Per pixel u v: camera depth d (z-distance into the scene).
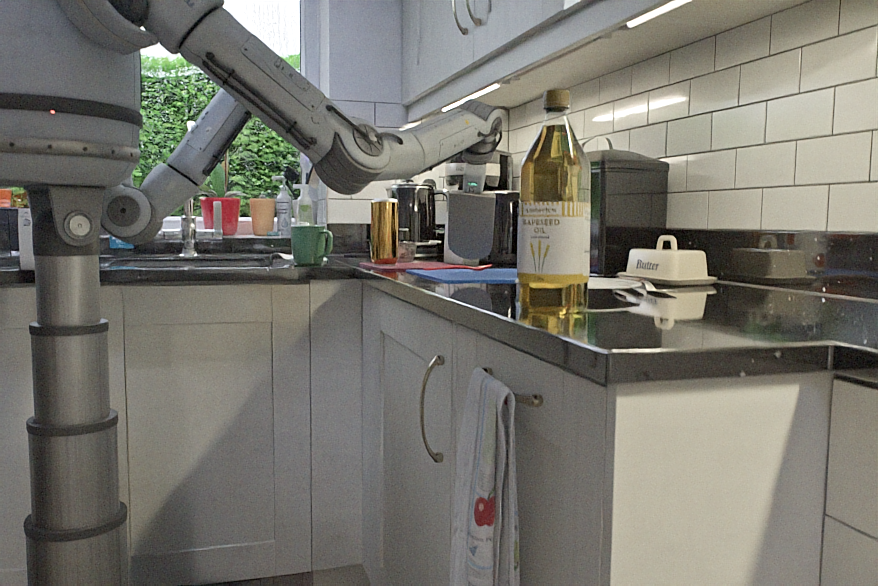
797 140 1.283
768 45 1.342
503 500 0.901
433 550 1.321
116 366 1.707
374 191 2.438
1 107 1.077
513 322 0.868
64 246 1.236
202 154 1.434
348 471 1.889
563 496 0.808
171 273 1.699
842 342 0.730
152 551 1.777
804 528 0.778
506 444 0.888
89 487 1.271
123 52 1.120
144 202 1.403
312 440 1.855
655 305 1.039
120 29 1.050
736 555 0.756
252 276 1.751
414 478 1.436
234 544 1.831
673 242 1.413
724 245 1.452
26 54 1.082
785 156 1.308
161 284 1.738
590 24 1.277
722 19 1.374
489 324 0.943
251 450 1.821
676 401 0.718
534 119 2.306
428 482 1.343
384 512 1.696
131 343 1.719
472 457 0.928
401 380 1.520
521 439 0.934
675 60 1.608
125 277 1.672
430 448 1.222
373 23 2.396
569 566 0.797
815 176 1.244
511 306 1.009
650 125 1.707
